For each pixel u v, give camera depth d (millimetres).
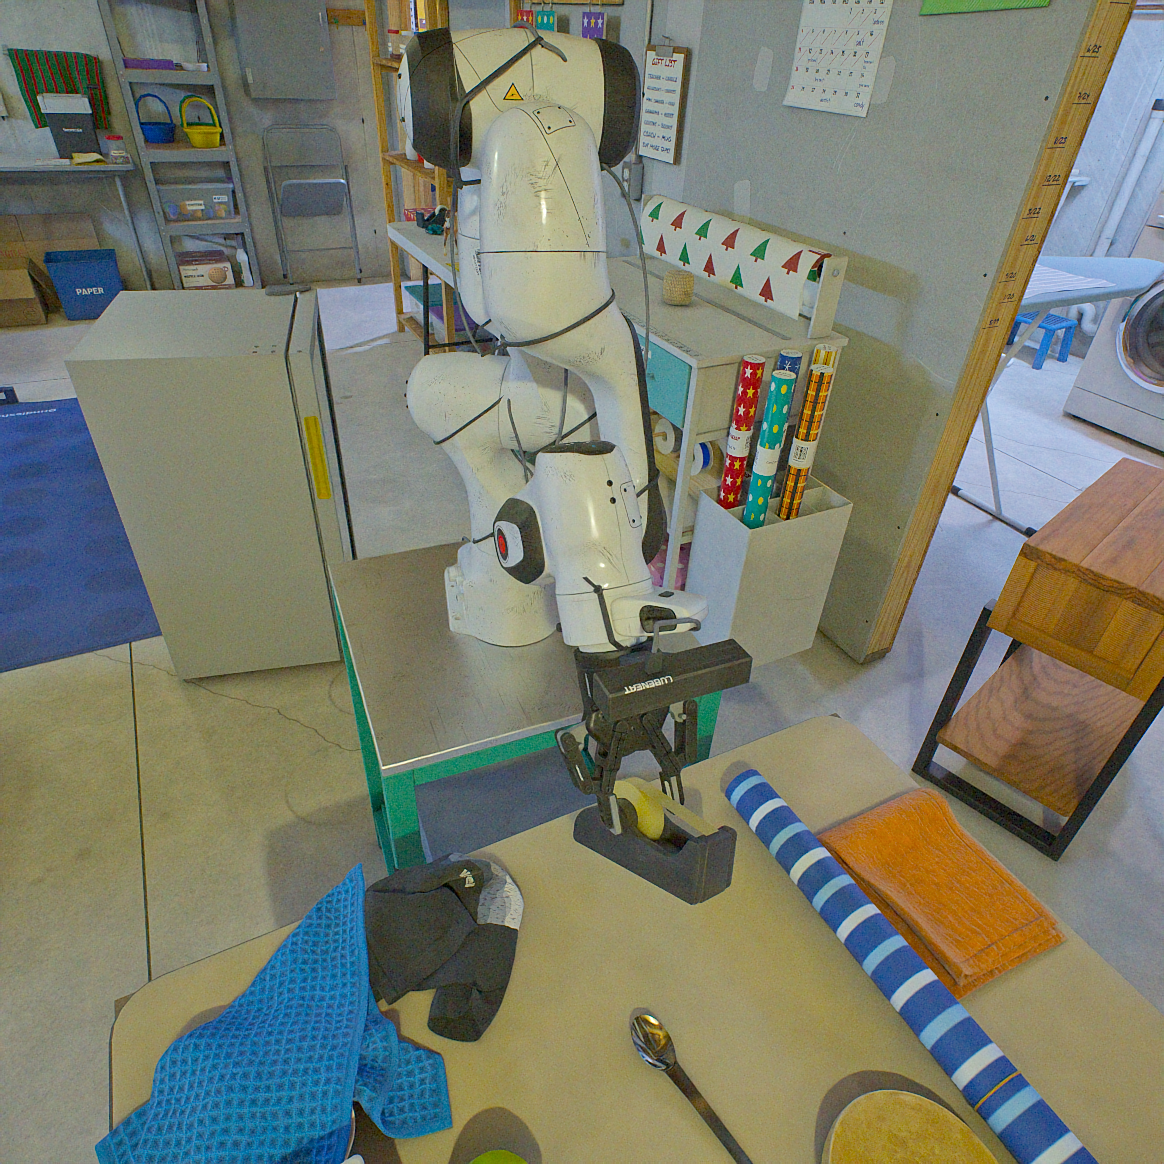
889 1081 656
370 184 4888
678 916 767
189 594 1848
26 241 4237
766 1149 612
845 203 1831
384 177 3849
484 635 1084
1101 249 4143
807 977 724
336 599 1163
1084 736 1743
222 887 1540
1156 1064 678
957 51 1512
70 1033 1315
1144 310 3282
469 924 724
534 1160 599
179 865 1575
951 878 804
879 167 1726
